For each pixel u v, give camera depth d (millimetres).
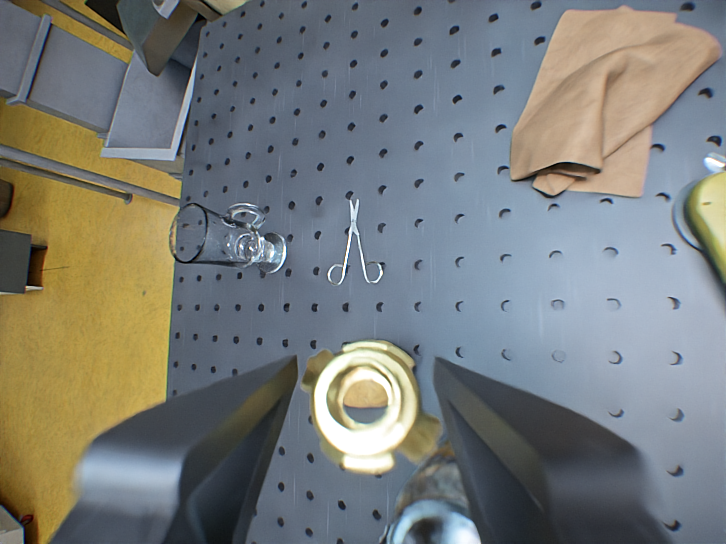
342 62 572
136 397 1986
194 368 662
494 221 434
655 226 355
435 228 468
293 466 530
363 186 526
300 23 628
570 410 87
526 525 92
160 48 964
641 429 341
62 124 2988
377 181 516
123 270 2186
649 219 358
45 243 2848
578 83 349
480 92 459
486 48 461
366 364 123
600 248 377
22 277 2651
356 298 511
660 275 348
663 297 345
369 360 123
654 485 328
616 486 64
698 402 320
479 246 439
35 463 2584
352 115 550
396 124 512
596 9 400
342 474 491
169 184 2049
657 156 359
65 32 1039
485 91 456
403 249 486
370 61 546
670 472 332
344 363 123
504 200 431
